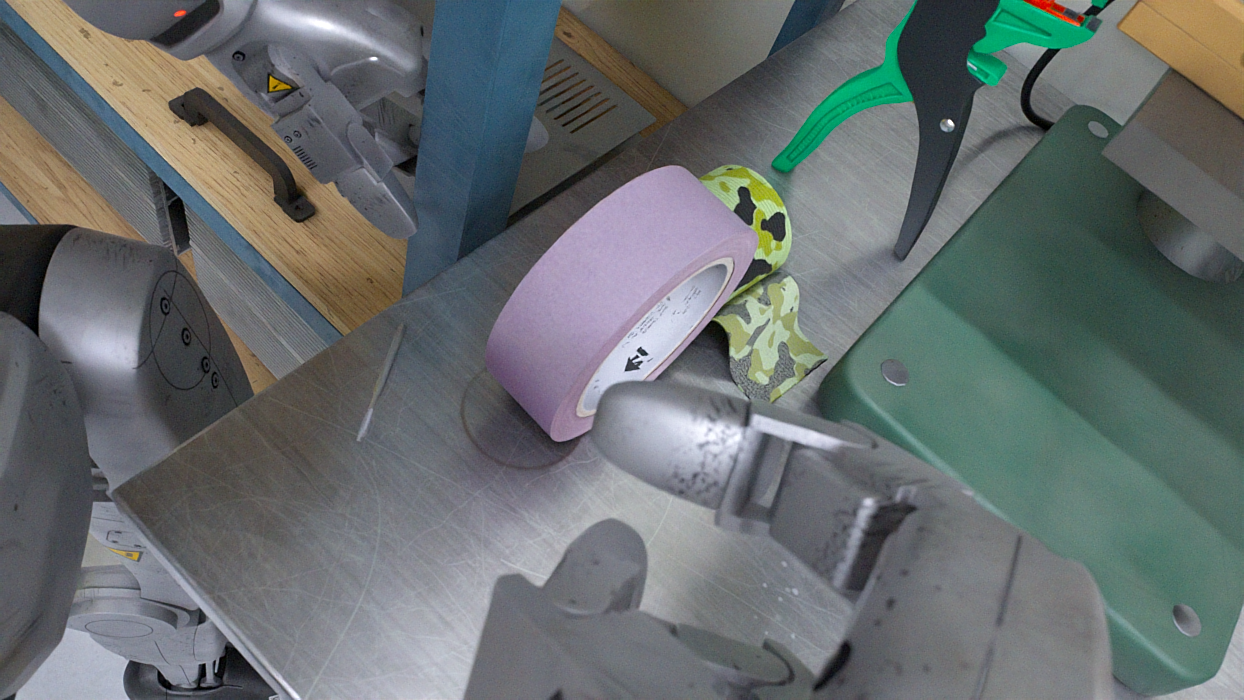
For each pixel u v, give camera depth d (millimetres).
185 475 326
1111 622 367
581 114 757
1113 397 432
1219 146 281
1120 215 512
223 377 448
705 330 426
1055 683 113
